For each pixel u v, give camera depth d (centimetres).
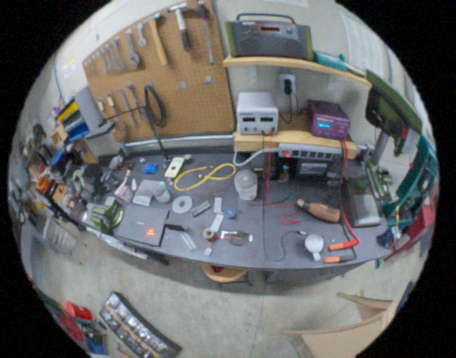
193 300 134.4
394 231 45.5
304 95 70.2
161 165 115.4
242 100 67.6
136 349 81.4
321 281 123.7
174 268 157.6
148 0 27.5
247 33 38.8
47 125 103.1
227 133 100.5
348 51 38.9
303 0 22.1
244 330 108.9
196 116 91.0
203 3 35.1
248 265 67.3
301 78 63.1
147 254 126.8
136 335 94.7
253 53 45.4
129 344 84.6
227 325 114.6
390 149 71.4
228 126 93.4
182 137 108.4
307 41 35.5
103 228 79.8
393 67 22.0
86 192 88.6
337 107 60.1
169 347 89.8
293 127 71.2
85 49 44.7
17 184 129.7
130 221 86.9
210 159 110.6
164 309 128.9
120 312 112.4
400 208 65.1
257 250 70.9
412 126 19.0
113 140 118.7
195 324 117.5
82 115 77.4
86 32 28.7
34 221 225.6
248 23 35.0
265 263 66.5
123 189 94.4
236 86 75.0
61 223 219.1
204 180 99.7
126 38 48.2
